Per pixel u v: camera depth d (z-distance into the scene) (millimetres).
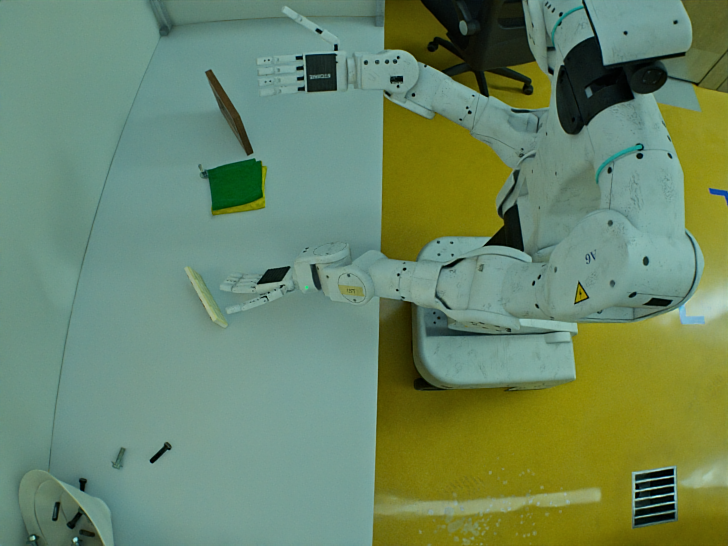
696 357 1701
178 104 1257
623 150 413
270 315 1022
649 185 395
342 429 931
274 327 1012
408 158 2056
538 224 717
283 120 1225
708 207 1984
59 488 782
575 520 1481
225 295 1040
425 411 1652
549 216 690
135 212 1123
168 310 1026
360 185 1145
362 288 821
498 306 643
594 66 454
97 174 1117
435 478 1561
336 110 1236
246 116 1232
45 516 784
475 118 806
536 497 1523
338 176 1155
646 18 333
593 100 452
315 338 1003
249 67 1306
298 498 878
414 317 1464
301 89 794
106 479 877
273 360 985
